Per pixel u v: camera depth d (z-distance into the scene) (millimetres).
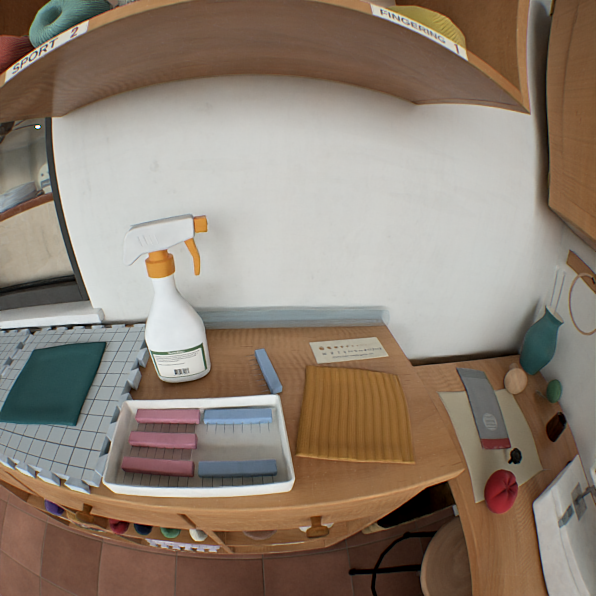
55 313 451
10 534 595
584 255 228
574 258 278
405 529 793
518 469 286
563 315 377
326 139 299
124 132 275
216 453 279
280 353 417
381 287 455
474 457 340
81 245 379
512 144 226
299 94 256
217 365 396
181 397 347
